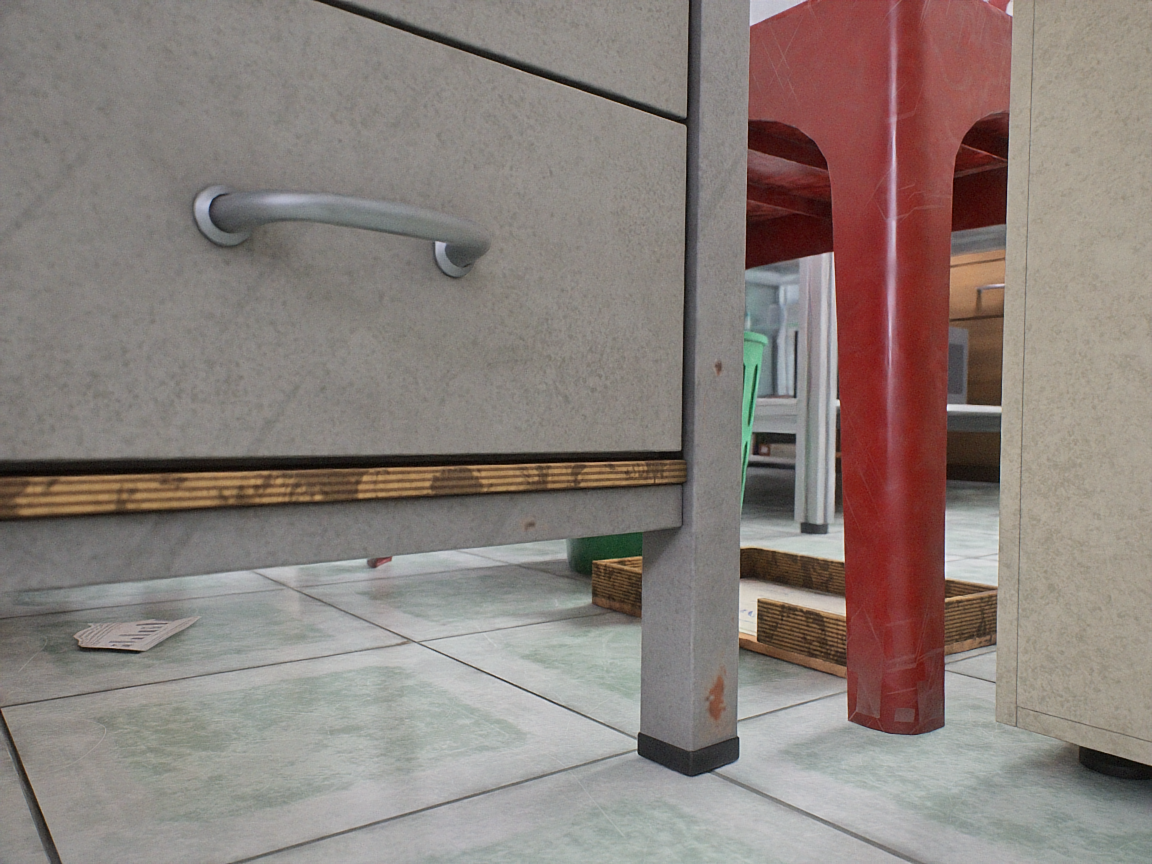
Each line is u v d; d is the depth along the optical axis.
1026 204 0.494
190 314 0.314
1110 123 0.461
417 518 0.380
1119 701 0.457
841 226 0.615
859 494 0.588
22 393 0.282
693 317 0.483
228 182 0.321
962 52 0.629
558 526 0.431
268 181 0.330
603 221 0.439
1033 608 0.491
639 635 0.808
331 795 0.458
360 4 0.353
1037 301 0.489
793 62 0.659
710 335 0.488
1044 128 0.486
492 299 0.397
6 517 0.280
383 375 0.363
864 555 0.582
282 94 0.333
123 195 0.299
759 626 0.748
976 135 0.916
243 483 0.326
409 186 0.369
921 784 0.483
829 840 0.417
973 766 0.510
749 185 1.136
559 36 0.418
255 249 0.328
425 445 0.376
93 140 0.293
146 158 0.303
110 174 0.296
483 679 0.665
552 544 1.392
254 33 0.326
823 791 0.472
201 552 0.323
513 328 0.405
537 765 0.501
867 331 0.592
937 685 0.572
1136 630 0.451
